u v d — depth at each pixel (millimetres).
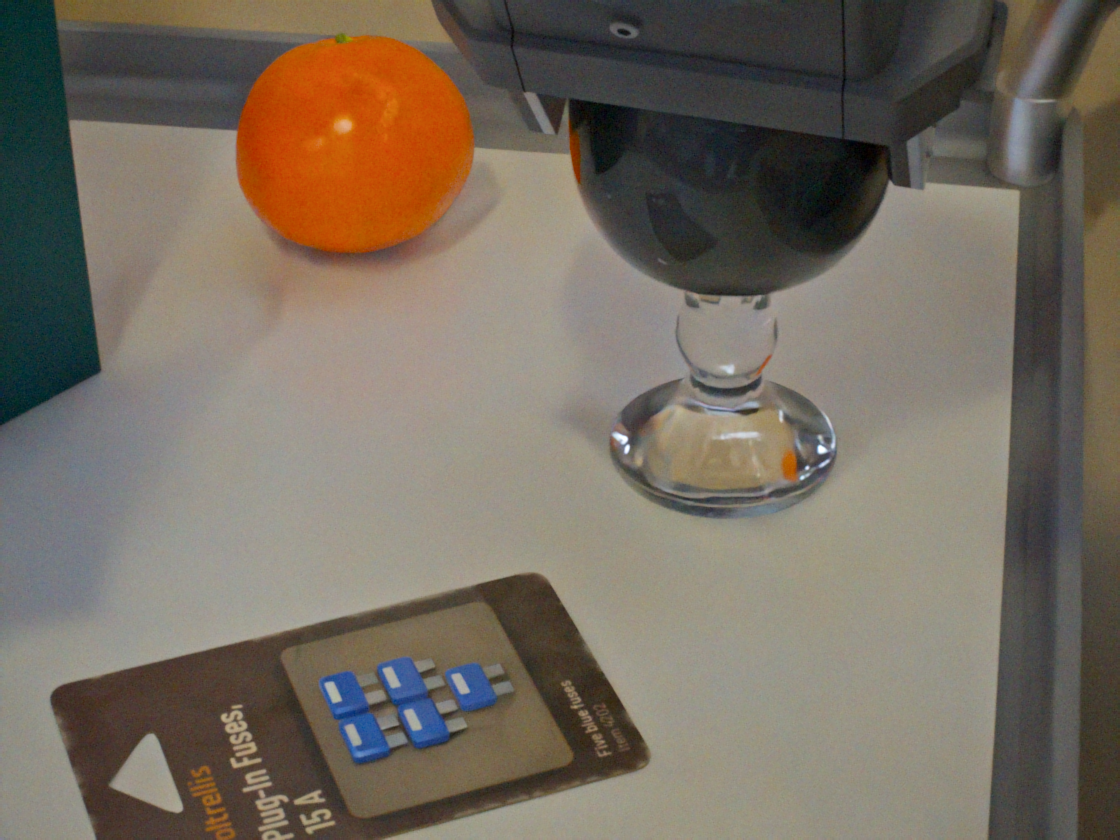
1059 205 768
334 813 565
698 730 589
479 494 663
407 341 721
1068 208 740
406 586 633
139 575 637
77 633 618
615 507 658
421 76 727
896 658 608
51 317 686
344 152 713
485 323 728
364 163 714
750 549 643
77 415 693
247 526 653
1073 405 659
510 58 539
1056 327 719
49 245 675
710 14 505
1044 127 781
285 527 652
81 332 697
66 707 594
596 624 620
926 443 679
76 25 842
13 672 606
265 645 613
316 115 715
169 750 582
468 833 562
